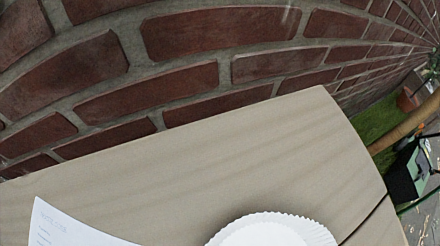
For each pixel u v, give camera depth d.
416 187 0.519
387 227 0.090
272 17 0.183
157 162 0.124
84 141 0.232
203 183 0.118
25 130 0.148
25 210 0.079
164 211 0.105
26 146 0.168
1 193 0.076
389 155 0.911
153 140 0.133
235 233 0.100
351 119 1.033
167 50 0.174
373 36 0.289
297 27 0.208
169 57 0.182
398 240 0.079
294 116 0.153
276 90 0.340
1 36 0.055
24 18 0.064
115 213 0.100
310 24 0.209
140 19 0.134
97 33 0.123
